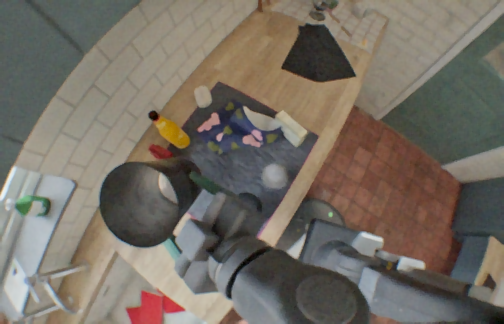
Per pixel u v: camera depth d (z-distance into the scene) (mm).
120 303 764
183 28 567
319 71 741
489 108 790
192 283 180
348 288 131
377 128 1637
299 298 120
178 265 202
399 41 918
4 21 62
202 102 687
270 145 673
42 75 106
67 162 440
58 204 456
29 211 382
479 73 695
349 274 426
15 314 357
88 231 617
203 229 184
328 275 145
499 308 140
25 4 68
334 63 750
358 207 1484
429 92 1055
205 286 181
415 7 689
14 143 106
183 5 501
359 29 803
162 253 598
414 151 1575
